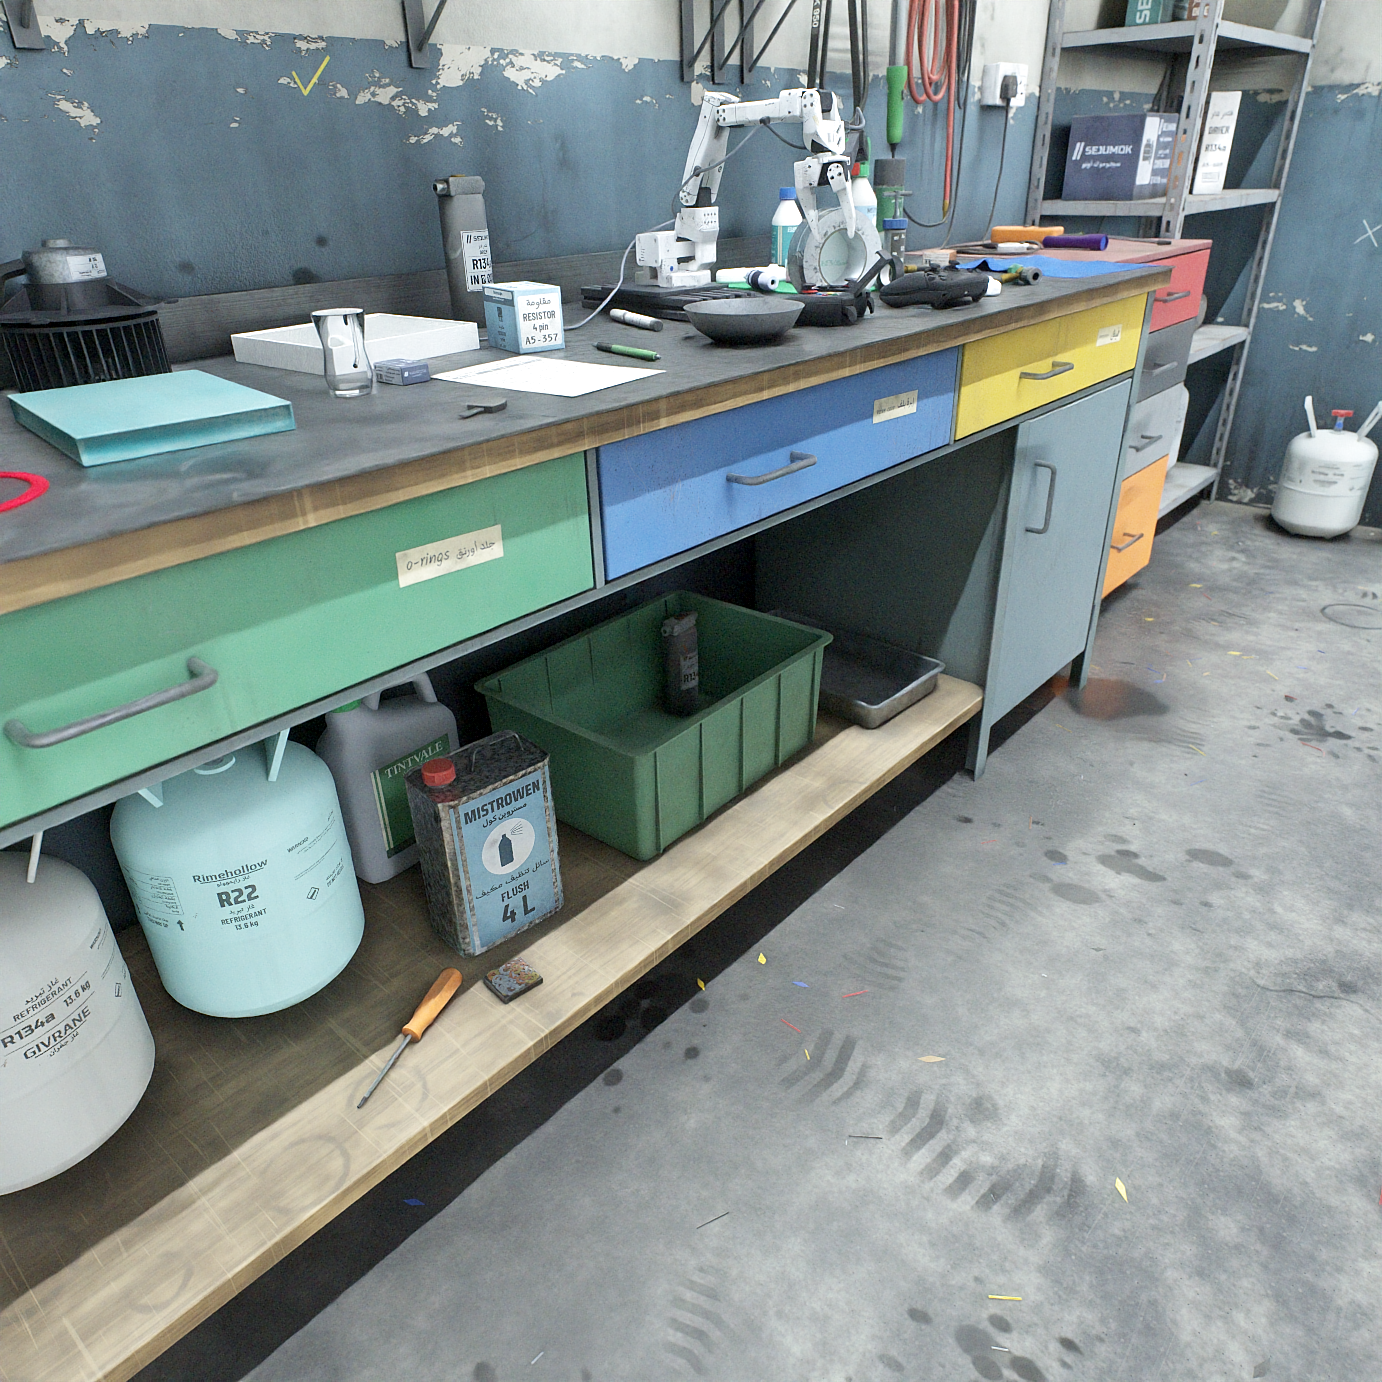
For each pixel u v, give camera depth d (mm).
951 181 2252
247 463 783
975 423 1540
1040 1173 1221
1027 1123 1285
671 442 1044
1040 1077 1348
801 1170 1233
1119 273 1825
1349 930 1585
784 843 1508
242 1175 1031
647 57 1633
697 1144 1270
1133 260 2099
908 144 2235
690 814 1526
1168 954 1548
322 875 1160
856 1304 1088
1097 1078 1344
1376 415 3121
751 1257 1137
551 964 1292
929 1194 1200
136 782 731
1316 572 2911
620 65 1598
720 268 1881
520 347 1198
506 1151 1268
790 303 1272
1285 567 2952
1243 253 3199
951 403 1465
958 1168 1230
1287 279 3146
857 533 2006
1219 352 3346
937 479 1843
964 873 1734
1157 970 1518
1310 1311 1069
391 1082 1132
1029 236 2435
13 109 1047
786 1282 1111
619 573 1044
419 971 1287
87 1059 979
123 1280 936
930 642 1984
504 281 1537
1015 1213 1176
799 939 1598
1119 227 3211
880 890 1700
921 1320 1071
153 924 1114
